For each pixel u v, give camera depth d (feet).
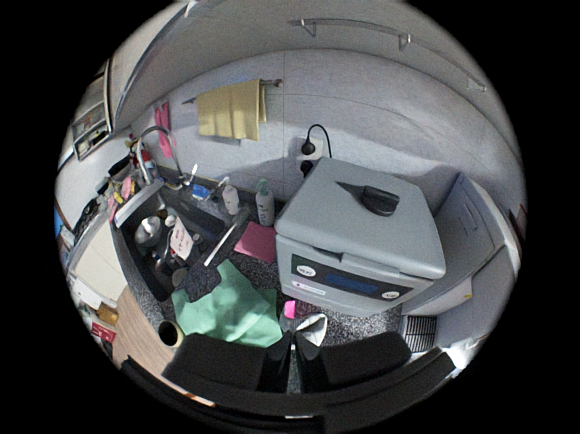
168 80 0.814
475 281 0.289
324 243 0.542
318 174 0.854
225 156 1.868
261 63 0.925
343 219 0.595
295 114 1.190
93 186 1.813
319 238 0.544
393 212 0.603
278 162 1.606
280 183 1.784
